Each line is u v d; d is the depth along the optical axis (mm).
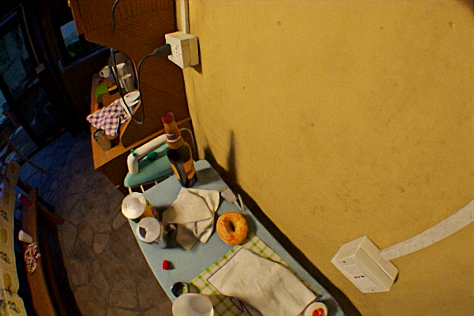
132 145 594
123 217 1229
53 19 858
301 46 193
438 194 109
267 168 412
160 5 344
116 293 806
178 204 478
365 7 102
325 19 146
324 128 231
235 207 513
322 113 222
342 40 146
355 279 226
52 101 1284
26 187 763
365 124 174
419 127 115
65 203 1184
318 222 339
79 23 227
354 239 264
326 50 170
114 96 824
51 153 1564
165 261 379
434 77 80
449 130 83
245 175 535
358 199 227
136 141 604
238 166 545
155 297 862
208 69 409
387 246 198
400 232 170
